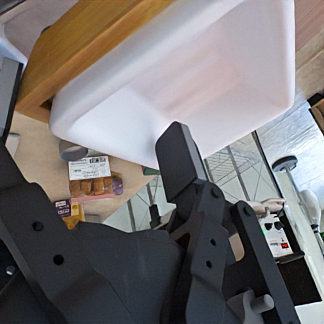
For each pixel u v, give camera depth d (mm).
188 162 126
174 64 127
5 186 69
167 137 145
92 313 55
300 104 1934
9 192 64
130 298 71
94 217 877
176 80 134
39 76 91
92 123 106
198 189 122
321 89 1826
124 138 126
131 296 71
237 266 116
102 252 74
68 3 291
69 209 718
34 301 58
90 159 571
